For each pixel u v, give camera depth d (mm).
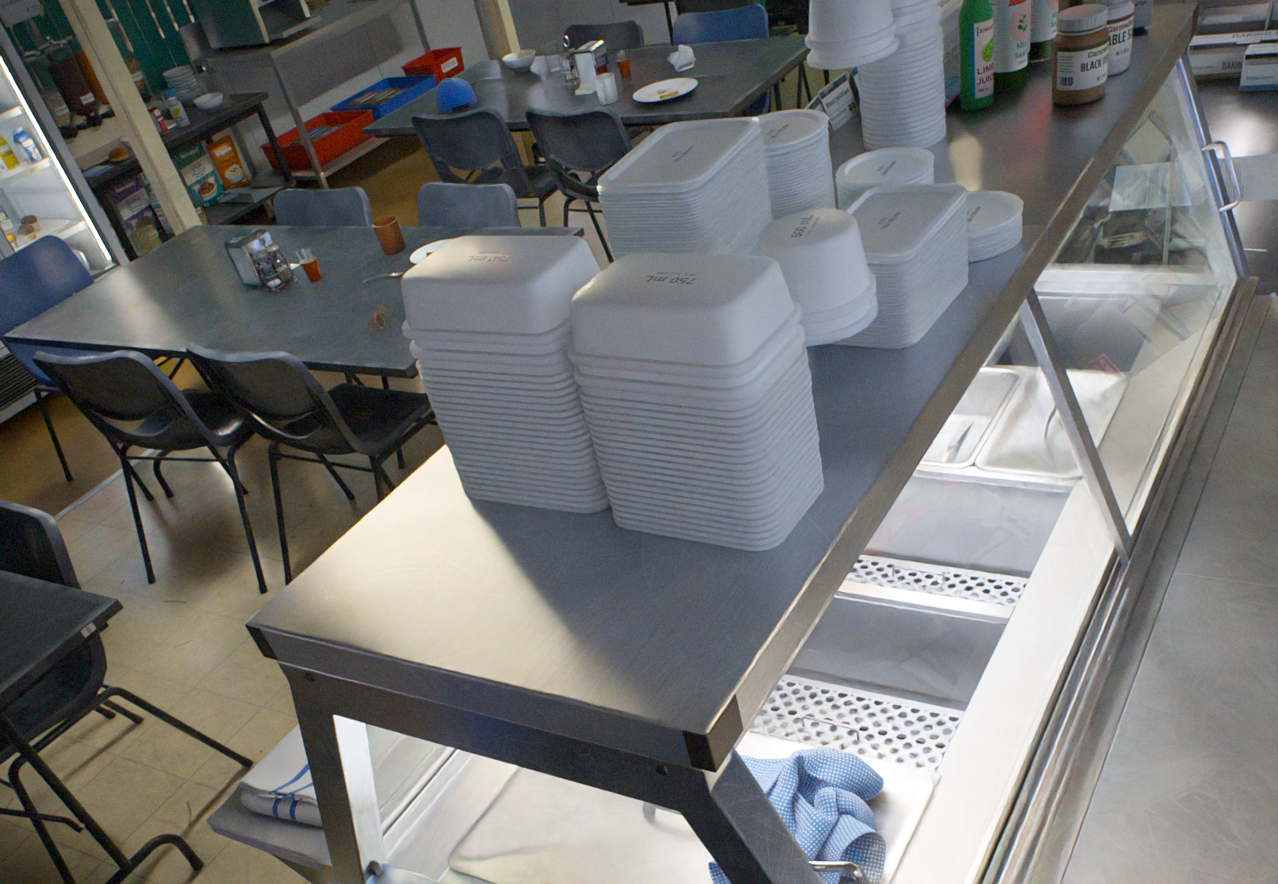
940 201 1190
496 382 991
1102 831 1272
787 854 928
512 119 4498
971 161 1519
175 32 6038
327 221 4056
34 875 2881
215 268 3832
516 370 974
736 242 1184
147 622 3670
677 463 936
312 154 6168
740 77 4316
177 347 3354
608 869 1338
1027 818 1254
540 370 962
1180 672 1428
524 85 4860
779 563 942
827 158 1288
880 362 1161
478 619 965
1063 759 1331
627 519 1015
